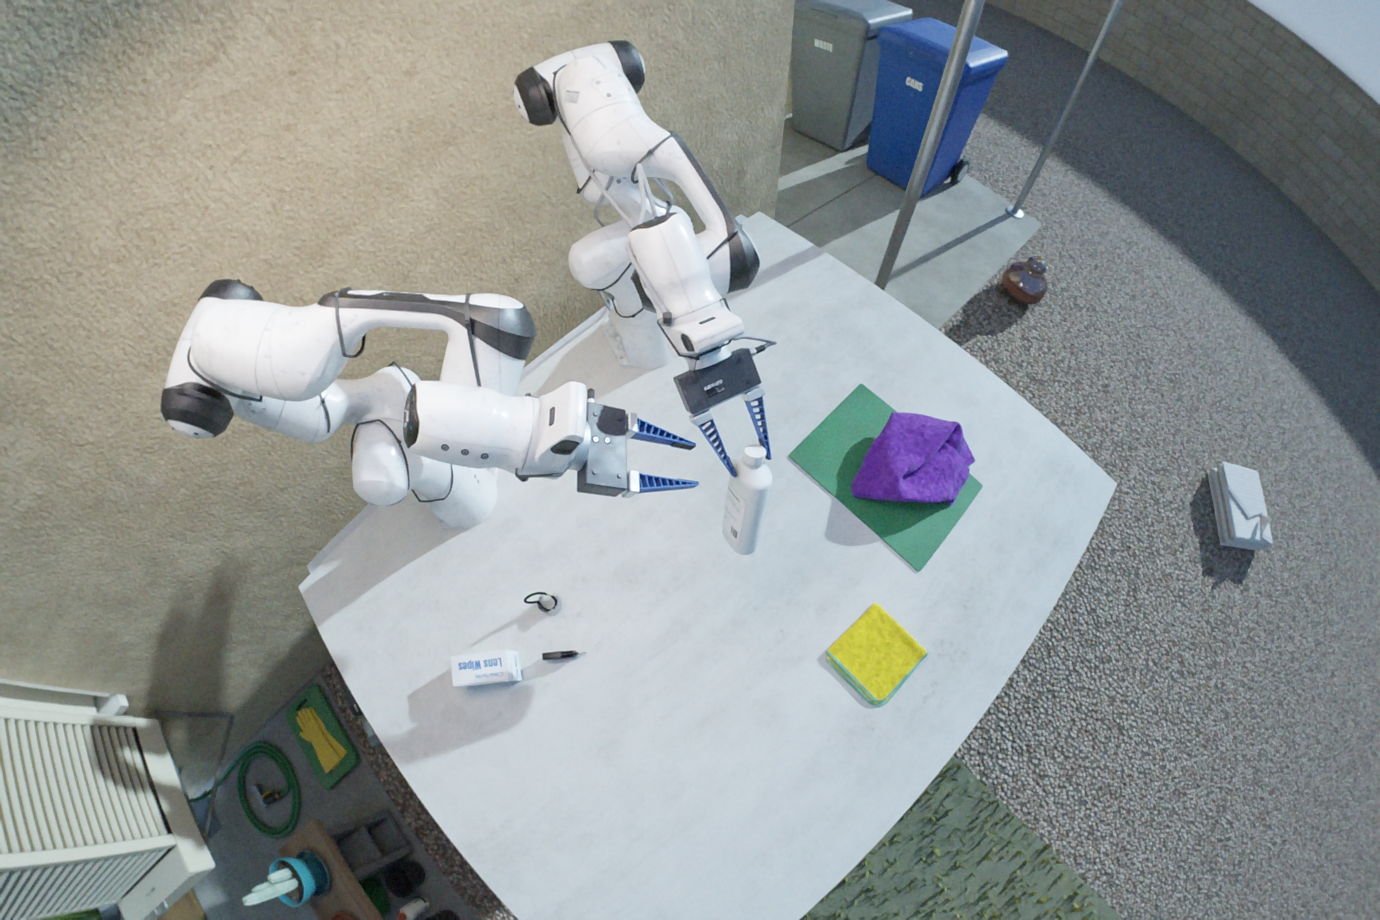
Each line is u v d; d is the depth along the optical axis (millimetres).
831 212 2574
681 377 620
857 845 764
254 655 1280
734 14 968
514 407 492
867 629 924
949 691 874
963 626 924
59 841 396
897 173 2591
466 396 461
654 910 724
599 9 768
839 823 785
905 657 898
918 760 824
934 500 986
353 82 576
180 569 873
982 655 897
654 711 883
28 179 245
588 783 828
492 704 887
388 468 693
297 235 695
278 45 440
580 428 475
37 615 528
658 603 967
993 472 1056
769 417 1124
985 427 1102
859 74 2258
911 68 1962
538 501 1058
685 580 984
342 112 601
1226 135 3550
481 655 861
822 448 1086
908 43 1839
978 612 933
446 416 444
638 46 898
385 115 663
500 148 887
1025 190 2438
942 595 952
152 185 424
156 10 261
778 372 1172
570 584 985
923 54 1831
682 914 720
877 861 1369
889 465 1002
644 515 1040
